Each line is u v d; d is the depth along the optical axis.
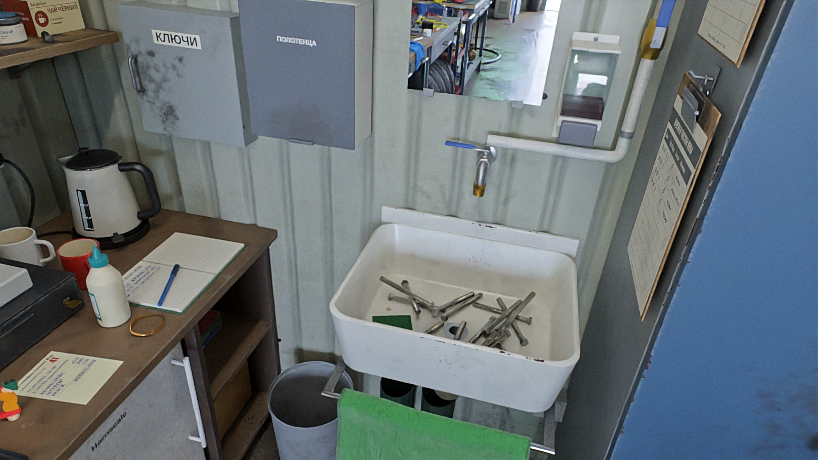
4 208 1.331
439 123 1.209
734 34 0.647
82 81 1.414
